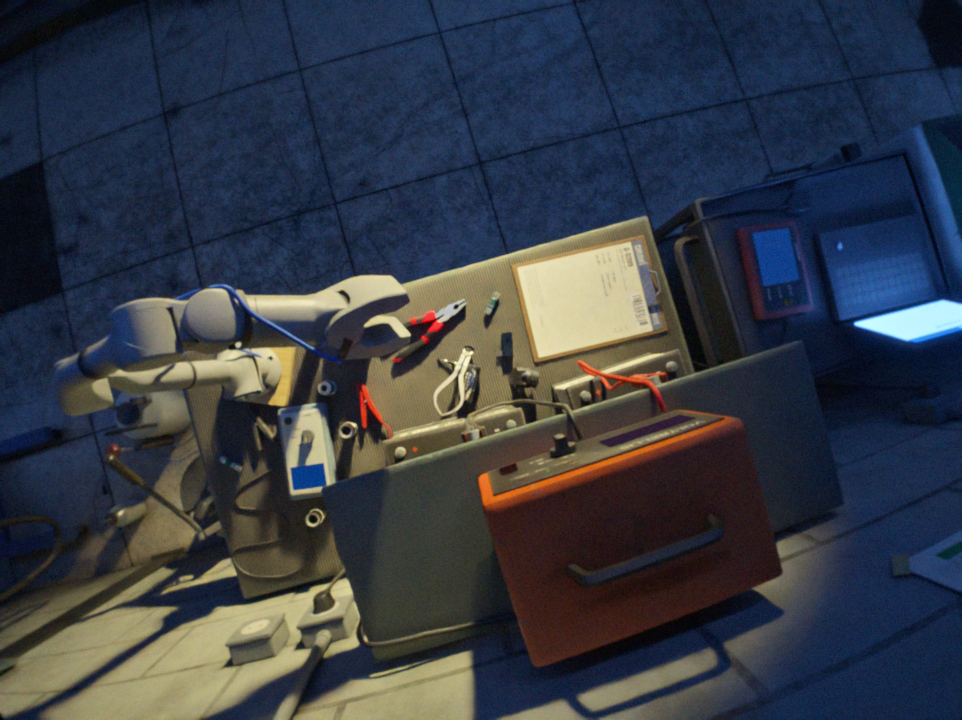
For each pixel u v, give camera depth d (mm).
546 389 1155
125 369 527
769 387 717
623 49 2085
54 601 1594
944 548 527
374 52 2039
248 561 1111
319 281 1990
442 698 581
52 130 1968
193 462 1595
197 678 786
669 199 2063
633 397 708
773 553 540
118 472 1156
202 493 1592
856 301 1107
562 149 2053
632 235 1179
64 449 1916
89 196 1964
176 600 1285
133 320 520
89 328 1942
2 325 1924
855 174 1147
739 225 1127
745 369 716
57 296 1941
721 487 541
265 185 1997
